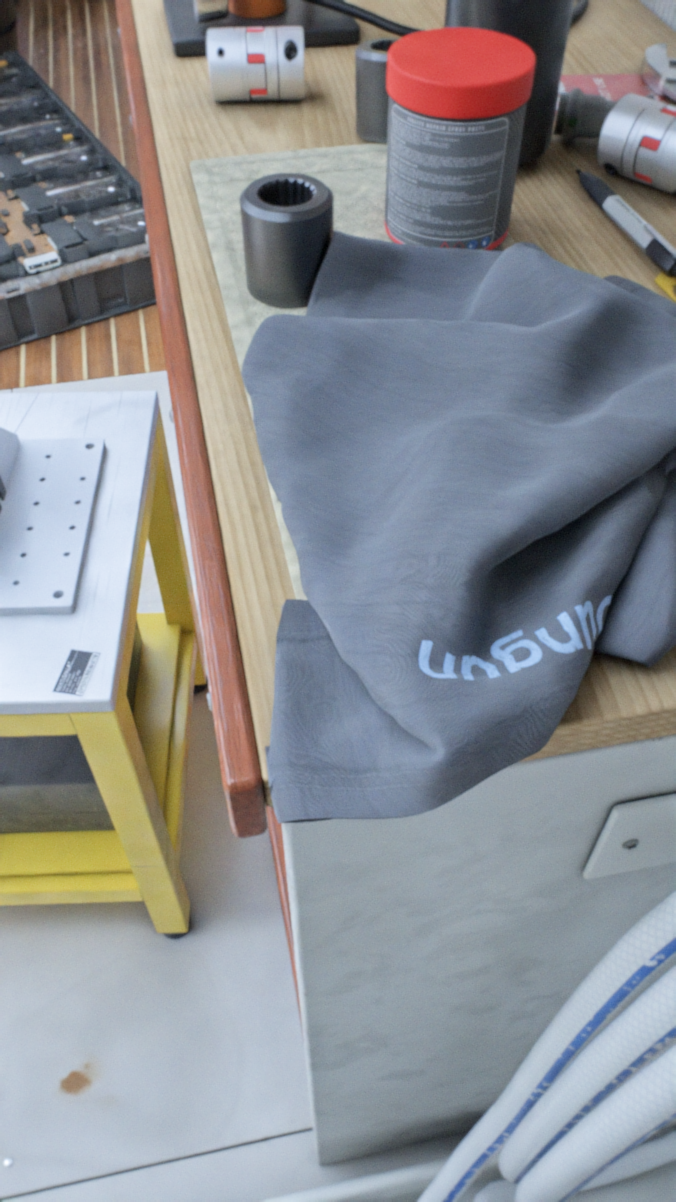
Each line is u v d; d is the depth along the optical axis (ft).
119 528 2.593
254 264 1.605
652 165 1.885
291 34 2.131
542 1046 1.587
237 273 1.721
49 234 5.671
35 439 2.785
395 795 1.043
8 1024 3.223
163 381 5.547
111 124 7.790
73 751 2.973
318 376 1.466
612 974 1.371
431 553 1.103
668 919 1.299
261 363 1.477
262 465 1.405
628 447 1.203
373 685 1.060
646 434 1.215
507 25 1.759
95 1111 3.050
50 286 5.612
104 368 5.628
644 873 1.541
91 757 2.421
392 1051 2.073
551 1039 1.550
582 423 1.272
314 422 1.395
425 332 1.469
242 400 1.506
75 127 6.562
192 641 3.734
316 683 1.130
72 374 5.590
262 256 1.580
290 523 1.248
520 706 1.030
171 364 1.563
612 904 1.625
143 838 2.782
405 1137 2.871
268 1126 3.024
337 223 1.839
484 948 1.666
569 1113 1.488
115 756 2.421
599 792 1.269
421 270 1.661
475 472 1.227
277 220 1.521
